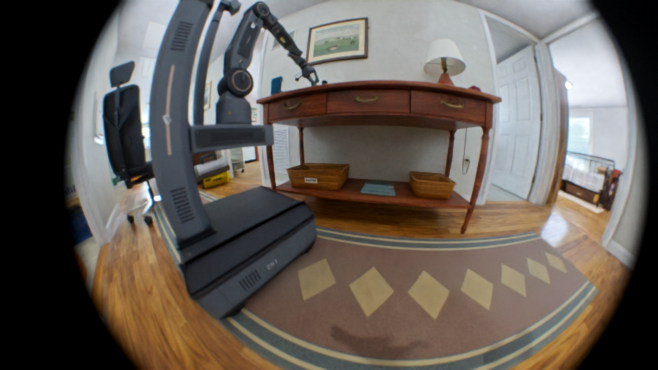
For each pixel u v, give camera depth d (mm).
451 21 625
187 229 193
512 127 1140
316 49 930
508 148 1255
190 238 195
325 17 825
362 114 597
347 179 1082
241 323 192
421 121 659
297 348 177
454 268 430
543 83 500
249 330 182
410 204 665
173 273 202
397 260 519
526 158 955
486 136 491
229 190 1204
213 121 1421
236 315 209
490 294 263
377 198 723
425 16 669
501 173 1403
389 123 831
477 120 485
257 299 291
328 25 840
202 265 174
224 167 1366
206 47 227
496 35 676
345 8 768
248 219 364
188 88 162
